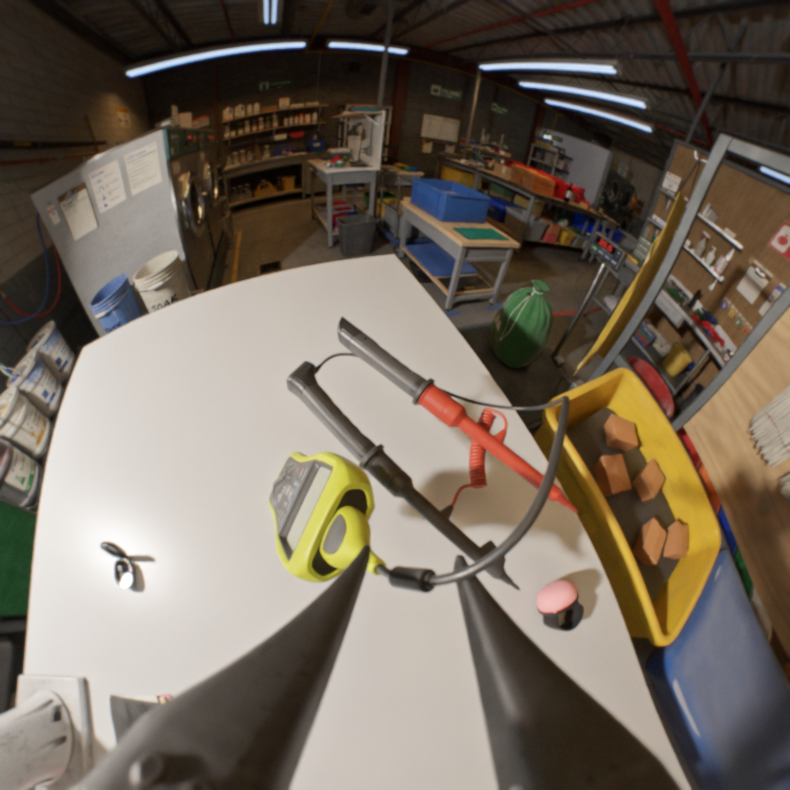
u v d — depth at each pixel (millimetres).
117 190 688
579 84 1917
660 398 1111
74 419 437
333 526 166
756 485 354
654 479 700
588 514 631
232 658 259
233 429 508
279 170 3842
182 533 372
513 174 2551
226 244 2657
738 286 994
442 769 154
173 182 916
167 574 318
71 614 169
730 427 485
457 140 4360
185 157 1005
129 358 588
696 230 1222
